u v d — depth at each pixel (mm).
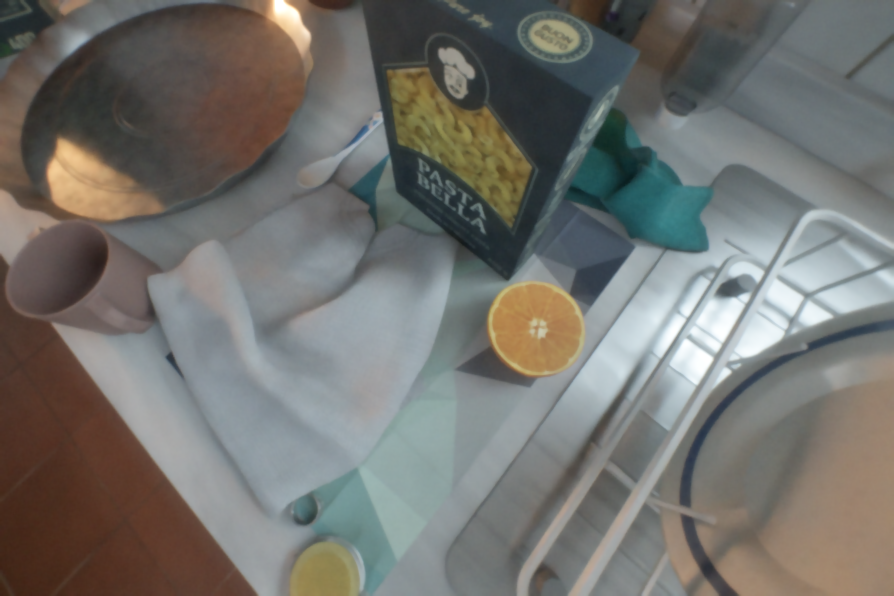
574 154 180
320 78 407
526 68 151
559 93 149
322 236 319
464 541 251
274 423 268
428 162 266
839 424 185
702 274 315
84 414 1147
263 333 296
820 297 283
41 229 281
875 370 185
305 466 255
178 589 984
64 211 344
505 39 152
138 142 376
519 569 244
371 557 249
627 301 311
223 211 348
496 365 293
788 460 194
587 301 311
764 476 199
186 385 292
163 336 307
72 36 423
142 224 345
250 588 983
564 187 222
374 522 257
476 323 305
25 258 268
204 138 376
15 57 392
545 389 287
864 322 198
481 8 159
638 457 267
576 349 265
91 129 384
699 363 290
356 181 358
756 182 348
